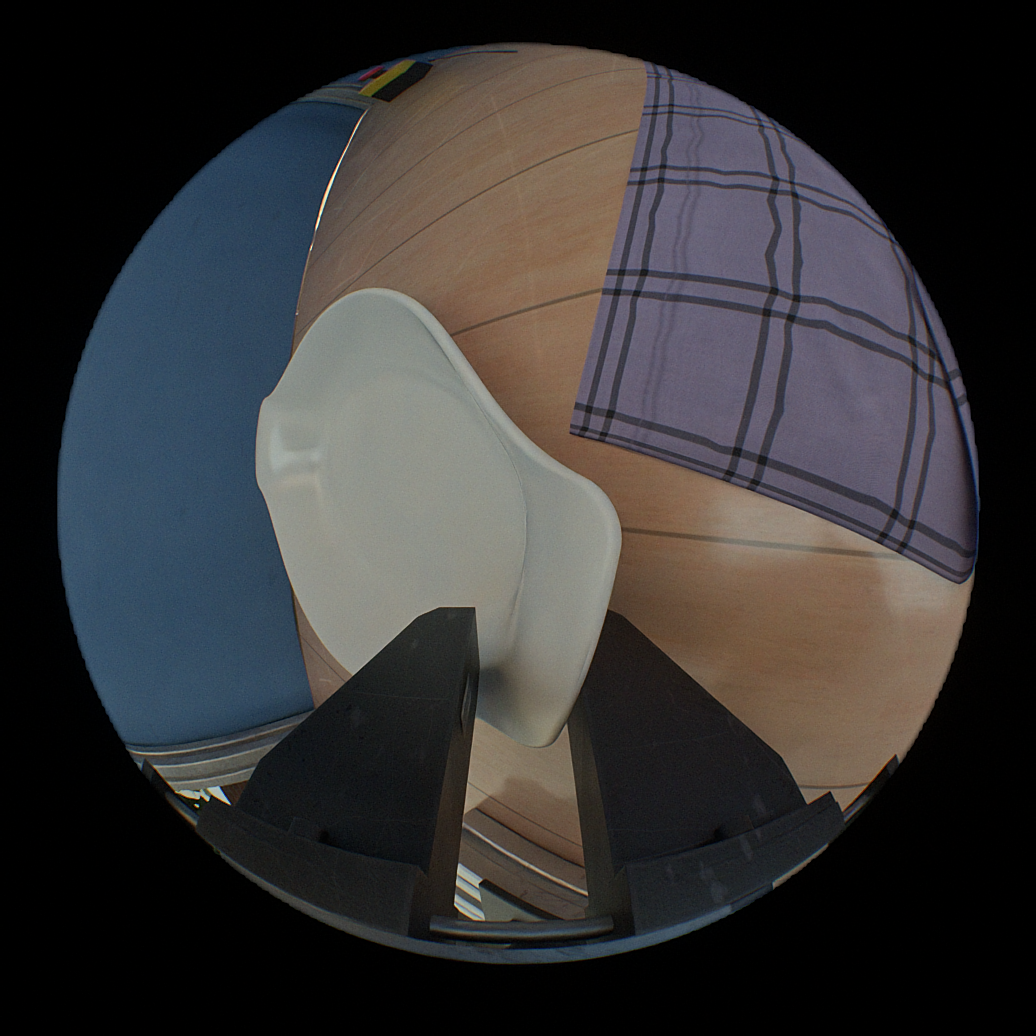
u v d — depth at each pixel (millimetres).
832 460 69
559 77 98
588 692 66
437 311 161
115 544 184
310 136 236
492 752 156
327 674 295
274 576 327
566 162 108
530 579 78
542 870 122
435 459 155
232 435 284
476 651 97
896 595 58
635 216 94
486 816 162
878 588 62
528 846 139
